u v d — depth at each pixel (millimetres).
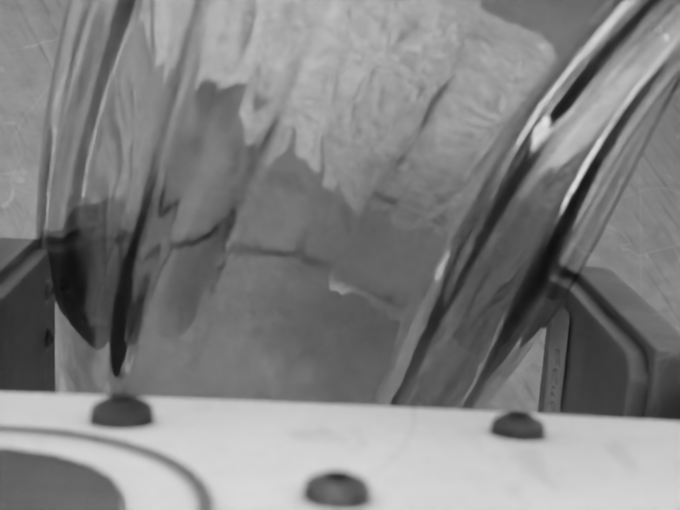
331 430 71
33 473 59
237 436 68
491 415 79
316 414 76
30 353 135
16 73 268
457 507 58
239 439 68
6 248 137
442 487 61
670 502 61
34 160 260
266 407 78
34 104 266
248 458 64
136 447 64
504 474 64
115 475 60
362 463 64
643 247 283
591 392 128
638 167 293
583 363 132
